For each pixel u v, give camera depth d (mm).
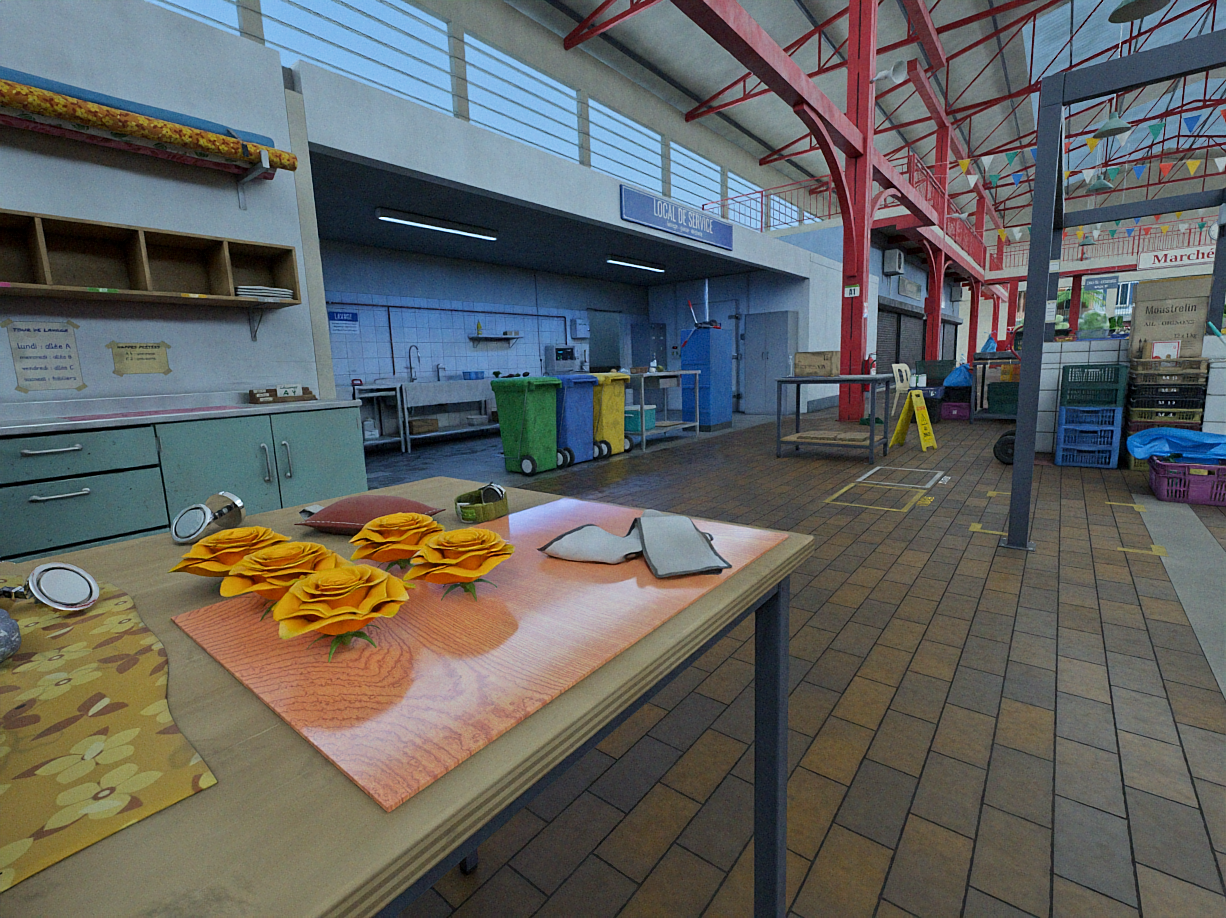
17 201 2375
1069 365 5056
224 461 2503
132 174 2658
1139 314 4569
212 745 301
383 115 3591
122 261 2644
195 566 501
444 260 7911
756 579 501
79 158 2514
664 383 6807
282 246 2911
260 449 2613
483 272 8451
